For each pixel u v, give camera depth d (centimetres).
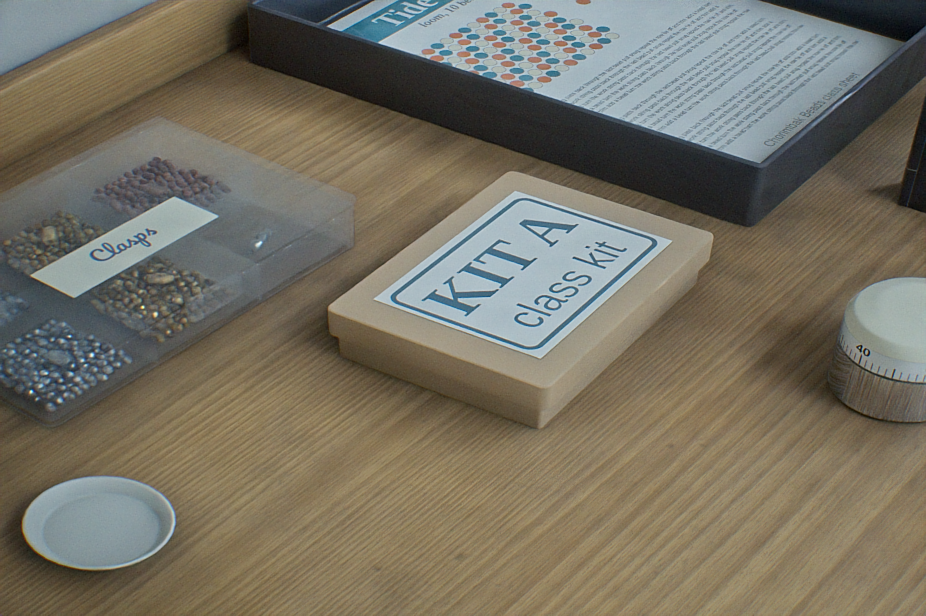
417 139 96.4
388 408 77.5
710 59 103.8
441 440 75.9
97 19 94.7
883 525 72.6
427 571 69.0
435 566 69.3
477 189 92.6
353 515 71.5
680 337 83.0
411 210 90.7
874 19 108.4
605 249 82.8
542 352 76.1
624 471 74.8
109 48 94.2
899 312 76.4
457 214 84.6
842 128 95.8
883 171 96.2
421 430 76.4
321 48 98.6
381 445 75.4
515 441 76.1
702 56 104.0
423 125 97.7
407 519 71.5
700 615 67.7
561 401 77.5
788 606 68.3
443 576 68.8
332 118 97.8
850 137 97.9
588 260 82.0
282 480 73.1
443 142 96.3
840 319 84.7
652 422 77.7
